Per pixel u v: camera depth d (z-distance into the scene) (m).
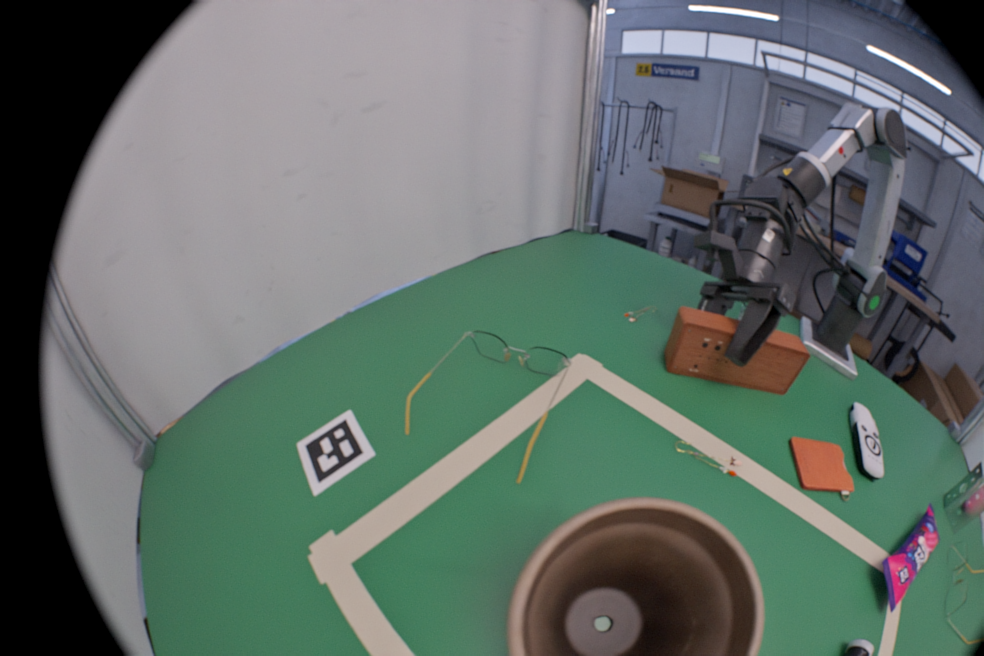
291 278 0.318
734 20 2.322
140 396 0.150
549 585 0.118
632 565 0.152
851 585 0.133
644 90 1.822
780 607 0.141
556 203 0.671
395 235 0.432
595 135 0.588
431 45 0.259
